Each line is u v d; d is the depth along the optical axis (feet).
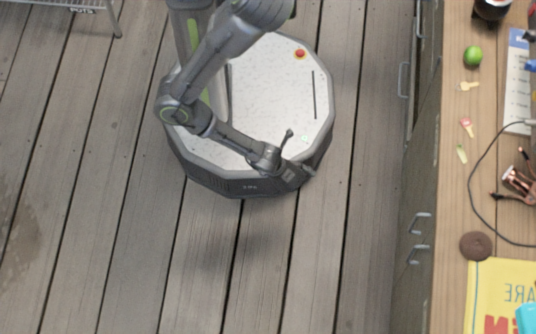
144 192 8.375
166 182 8.423
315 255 8.041
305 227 8.177
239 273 7.966
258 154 6.370
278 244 8.097
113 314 7.791
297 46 8.165
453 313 4.936
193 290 7.895
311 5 9.419
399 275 7.162
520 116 5.542
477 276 5.027
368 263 7.988
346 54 9.098
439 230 5.187
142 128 8.716
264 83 7.974
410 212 6.967
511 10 5.968
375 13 9.345
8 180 8.462
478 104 5.603
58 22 9.377
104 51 9.180
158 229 8.187
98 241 8.140
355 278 7.921
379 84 8.911
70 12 9.438
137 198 8.345
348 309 7.781
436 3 6.795
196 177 8.059
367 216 8.214
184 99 5.675
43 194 8.387
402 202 7.668
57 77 9.036
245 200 8.322
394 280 7.491
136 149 8.609
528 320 4.743
